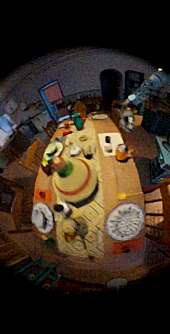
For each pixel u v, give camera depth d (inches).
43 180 21.06
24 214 44.08
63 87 56.95
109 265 6.61
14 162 93.11
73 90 64.65
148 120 50.89
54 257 8.90
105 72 58.26
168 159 12.22
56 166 9.23
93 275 14.15
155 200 11.79
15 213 12.25
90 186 12.91
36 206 16.50
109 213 13.75
